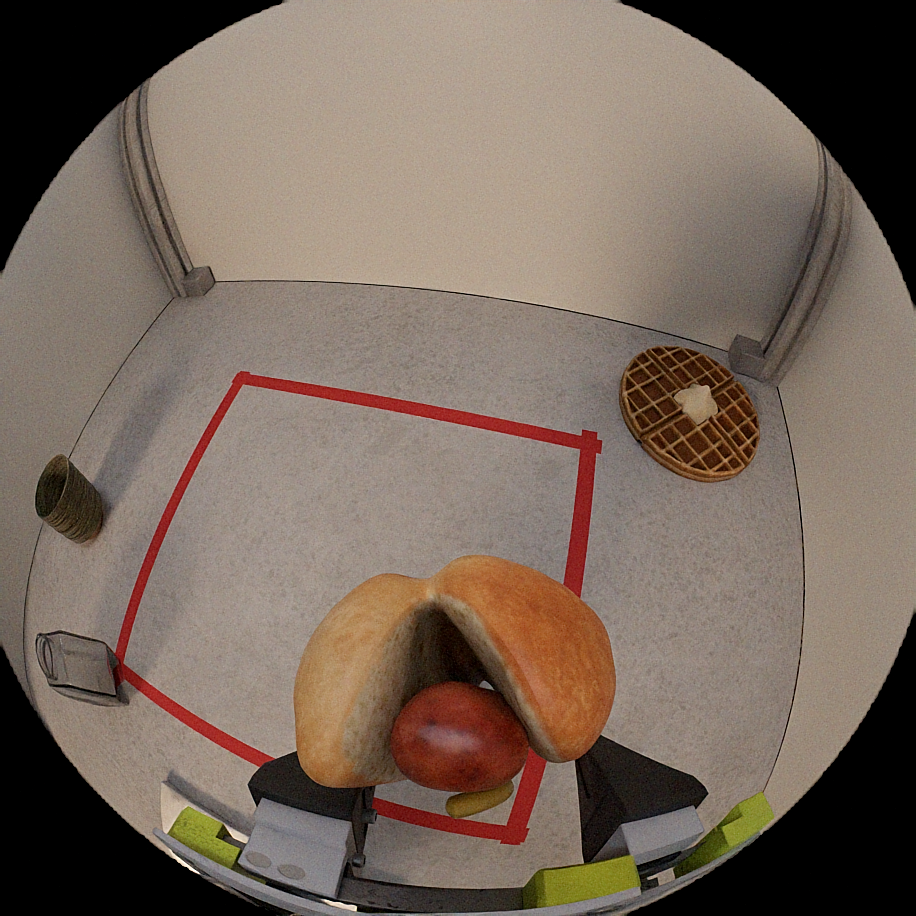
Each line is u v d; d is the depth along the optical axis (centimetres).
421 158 38.7
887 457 20.7
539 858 22.1
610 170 34.6
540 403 44.7
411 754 5.3
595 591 34.5
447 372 47.2
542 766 27.1
